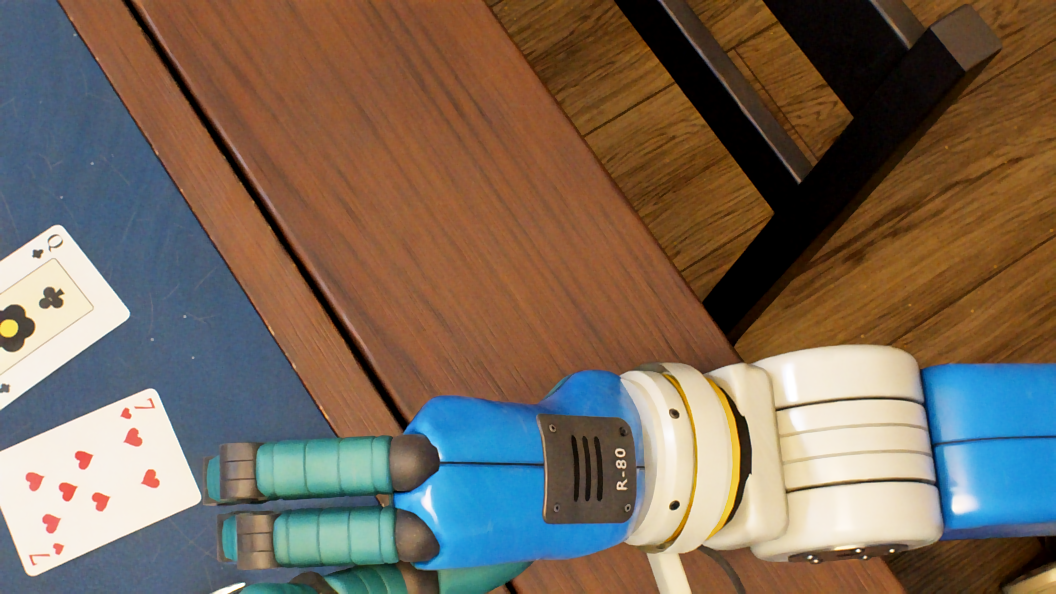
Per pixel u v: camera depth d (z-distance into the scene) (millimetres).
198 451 744
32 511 730
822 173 845
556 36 1658
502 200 791
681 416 497
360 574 449
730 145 930
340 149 793
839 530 512
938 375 549
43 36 801
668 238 1600
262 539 440
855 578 747
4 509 730
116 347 756
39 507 731
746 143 914
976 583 1518
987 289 1607
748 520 505
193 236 775
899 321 1590
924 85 736
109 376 752
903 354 538
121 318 760
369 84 805
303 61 806
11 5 805
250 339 762
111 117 790
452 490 440
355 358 763
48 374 750
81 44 801
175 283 768
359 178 790
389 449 439
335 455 439
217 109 795
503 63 813
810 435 523
